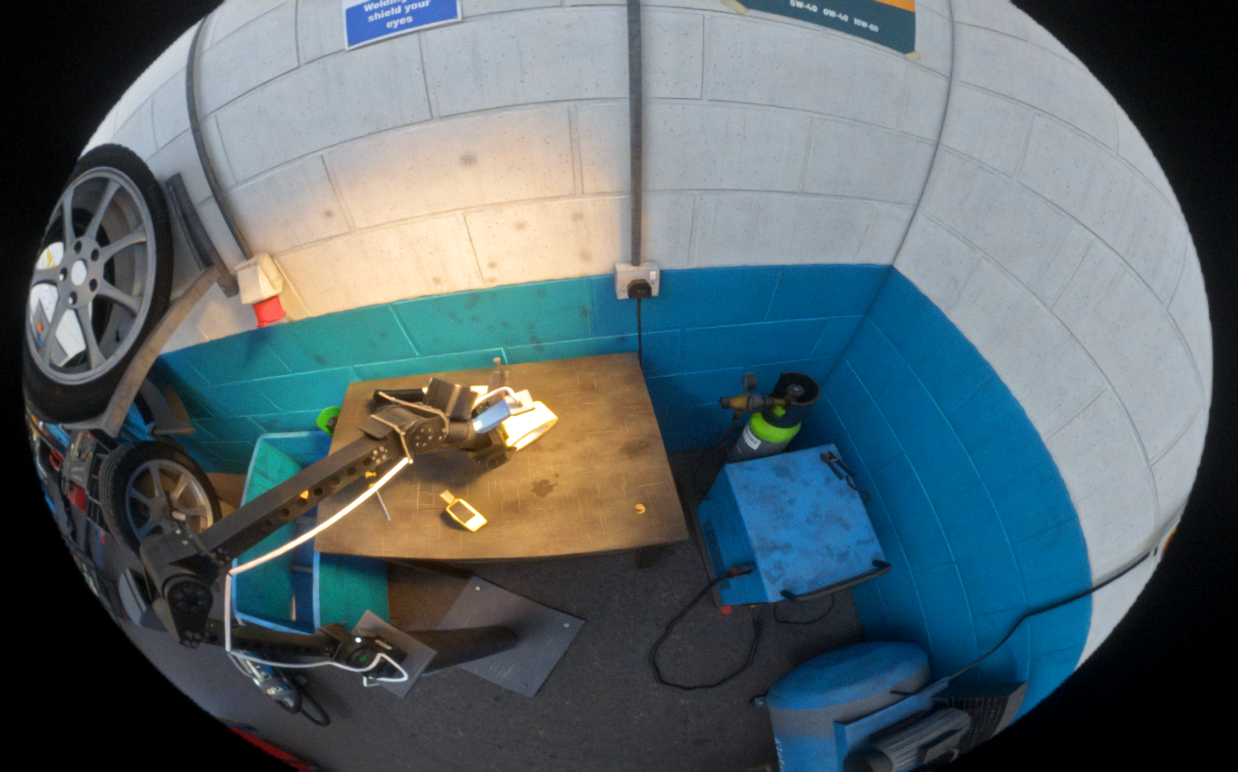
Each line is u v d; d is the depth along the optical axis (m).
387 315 0.868
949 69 0.400
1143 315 0.211
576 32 0.408
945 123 0.535
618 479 0.800
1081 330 0.381
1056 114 0.216
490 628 1.007
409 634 0.569
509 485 0.790
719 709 0.853
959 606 0.608
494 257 0.792
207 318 0.717
